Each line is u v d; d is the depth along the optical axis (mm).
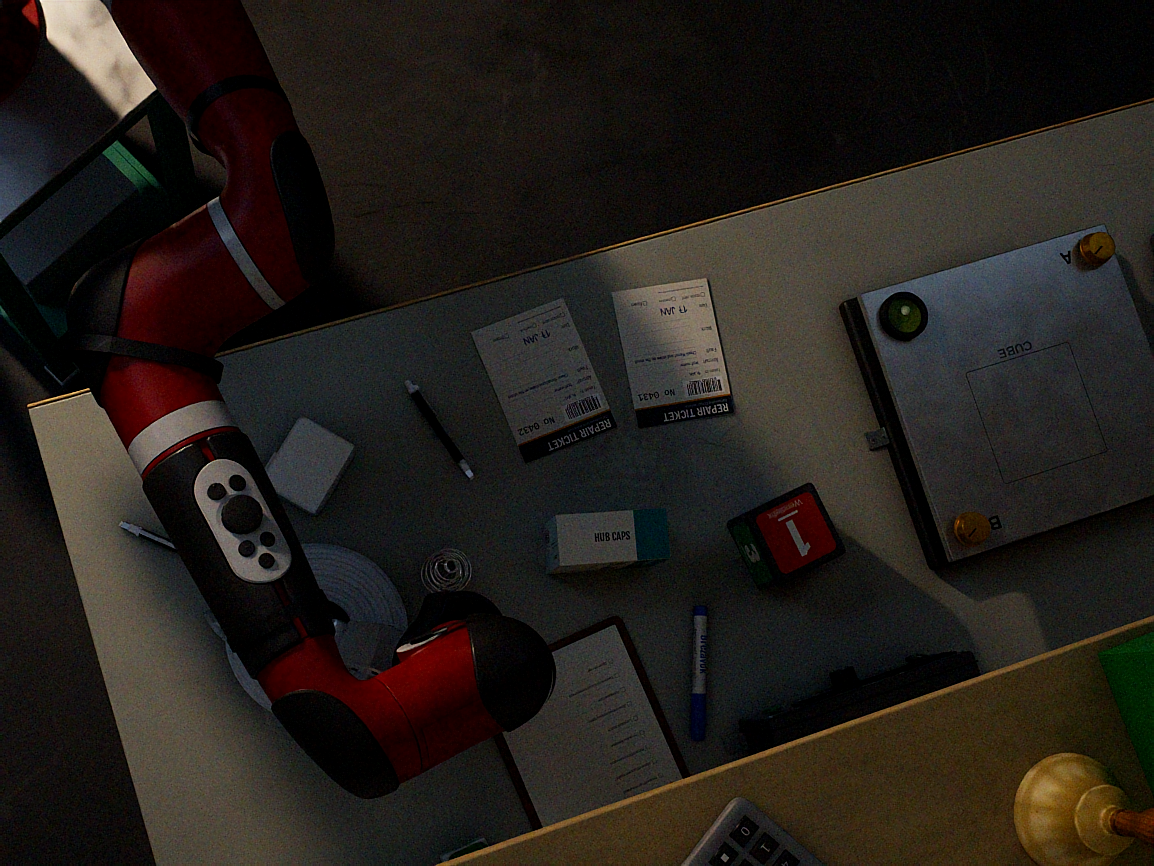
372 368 1660
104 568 1583
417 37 2660
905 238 1781
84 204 2203
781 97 2746
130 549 1590
